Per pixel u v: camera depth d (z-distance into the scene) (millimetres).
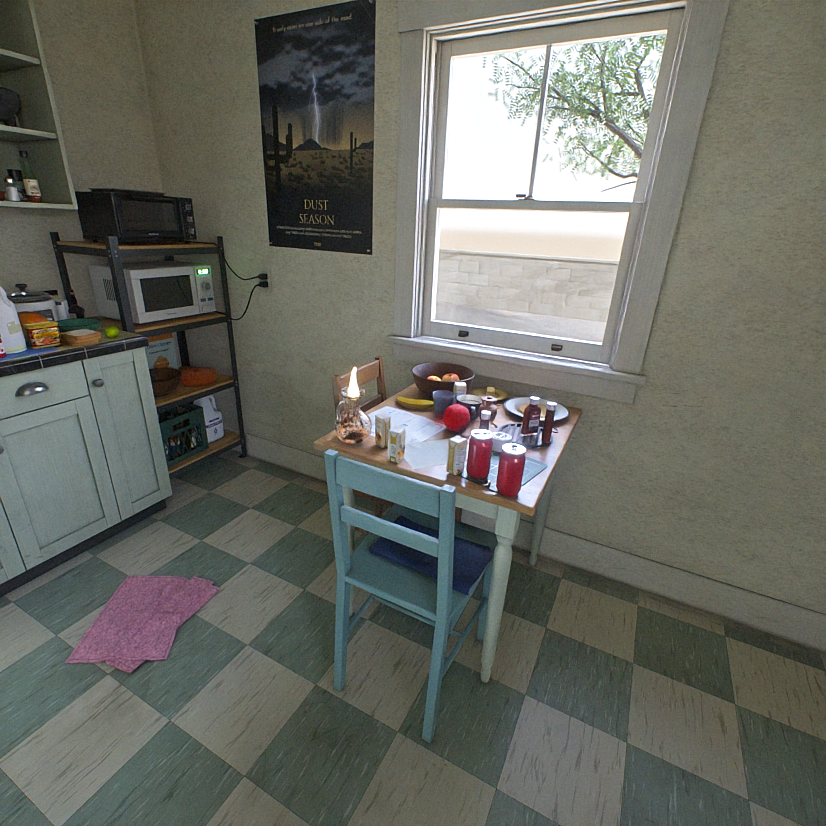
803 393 1464
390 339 2069
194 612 1713
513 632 1697
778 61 1250
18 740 1280
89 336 1776
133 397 1985
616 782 1244
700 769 1282
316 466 2616
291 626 1681
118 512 2028
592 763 1287
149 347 2502
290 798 1180
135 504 2094
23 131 1680
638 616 1792
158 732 1317
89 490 1901
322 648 1600
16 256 2004
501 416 1684
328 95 1882
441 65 1737
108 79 2170
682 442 1681
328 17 1779
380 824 1136
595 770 1270
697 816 1177
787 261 1378
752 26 1251
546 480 1267
